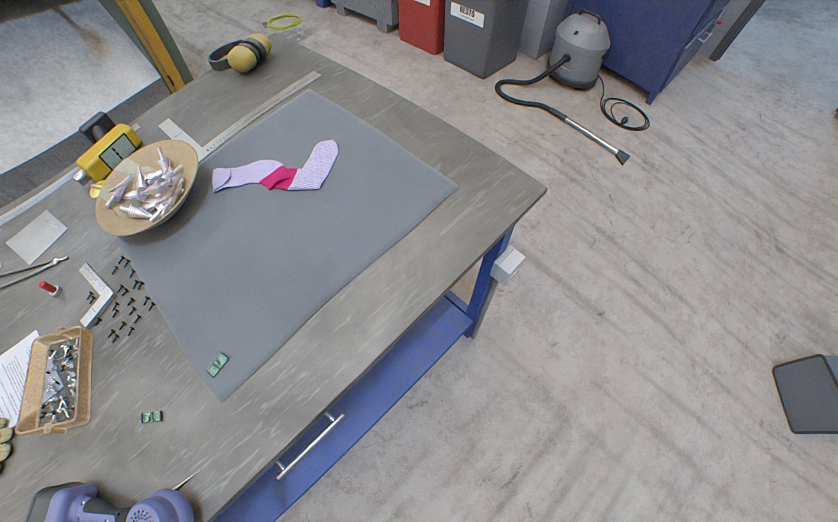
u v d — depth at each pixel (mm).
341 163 803
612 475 1354
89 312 653
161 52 1605
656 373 1520
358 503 1330
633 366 1535
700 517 1261
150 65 1907
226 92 932
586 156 2018
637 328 1606
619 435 1419
